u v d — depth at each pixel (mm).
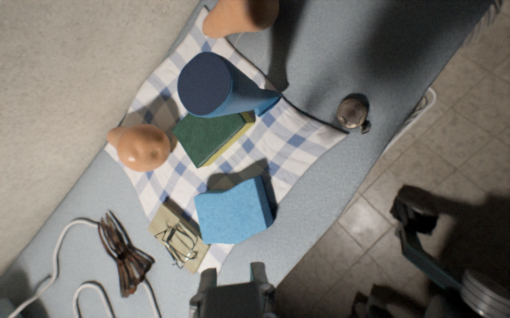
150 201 482
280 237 401
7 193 475
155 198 479
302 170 388
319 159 382
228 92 254
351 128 359
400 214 1059
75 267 537
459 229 1111
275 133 404
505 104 1069
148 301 480
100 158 526
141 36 435
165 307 468
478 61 1097
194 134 417
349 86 369
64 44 374
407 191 1168
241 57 425
